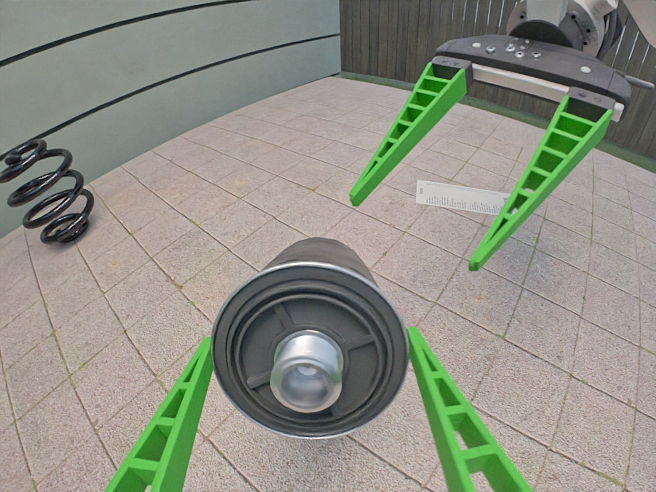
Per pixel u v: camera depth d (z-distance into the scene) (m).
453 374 0.267
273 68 0.957
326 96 0.856
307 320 0.115
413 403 0.250
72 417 0.227
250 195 0.489
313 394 0.105
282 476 0.208
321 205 0.462
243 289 0.112
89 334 0.299
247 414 0.117
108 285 0.355
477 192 0.479
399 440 0.227
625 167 0.565
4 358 0.264
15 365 0.260
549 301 0.318
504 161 0.560
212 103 0.834
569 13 0.159
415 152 0.581
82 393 0.247
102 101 0.577
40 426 0.215
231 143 0.642
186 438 0.082
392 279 0.355
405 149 0.173
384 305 0.113
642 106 2.301
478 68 0.183
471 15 2.896
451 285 0.345
